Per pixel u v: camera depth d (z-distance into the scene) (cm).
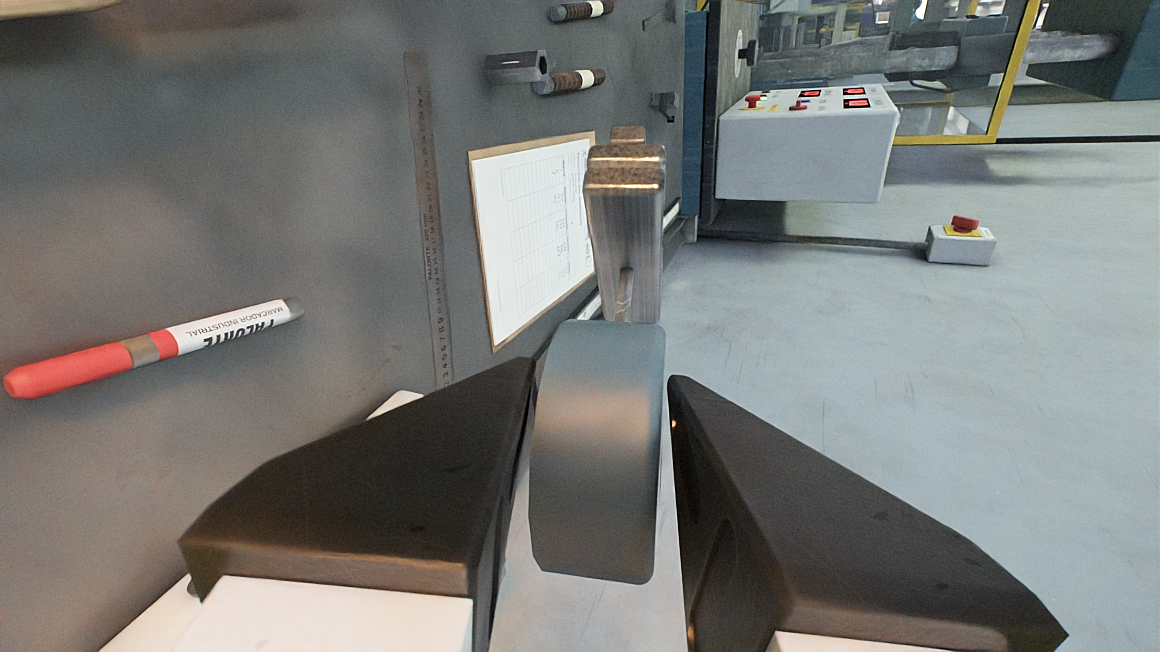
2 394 22.8
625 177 10.7
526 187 60.3
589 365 9.1
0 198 21.9
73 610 26.2
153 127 26.5
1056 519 63.1
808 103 136.3
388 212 41.8
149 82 26.1
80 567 26.2
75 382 23.9
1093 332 97.0
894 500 6.3
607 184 10.6
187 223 28.4
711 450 7.2
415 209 44.6
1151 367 86.8
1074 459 70.9
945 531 5.8
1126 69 151.7
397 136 41.6
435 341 49.3
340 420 40.1
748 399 88.0
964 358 93.2
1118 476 67.9
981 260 124.8
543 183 64.0
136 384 27.3
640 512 8.2
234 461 32.7
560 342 9.6
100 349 24.8
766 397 88.1
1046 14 213.0
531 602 59.1
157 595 29.7
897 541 5.4
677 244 125.6
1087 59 160.6
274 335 34.0
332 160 36.3
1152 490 65.6
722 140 132.2
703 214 141.8
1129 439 73.3
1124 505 64.0
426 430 6.6
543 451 8.5
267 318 31.8
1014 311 105.9
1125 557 58.2
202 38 28.0
